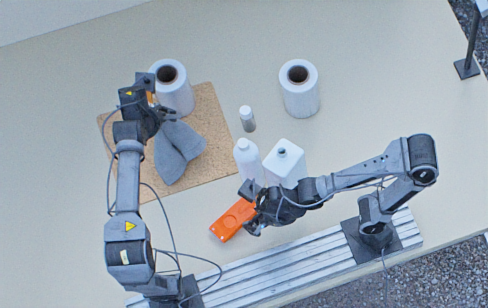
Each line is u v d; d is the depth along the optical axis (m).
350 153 2.170
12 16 2.179
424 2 2.328
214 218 2.105
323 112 2.209
